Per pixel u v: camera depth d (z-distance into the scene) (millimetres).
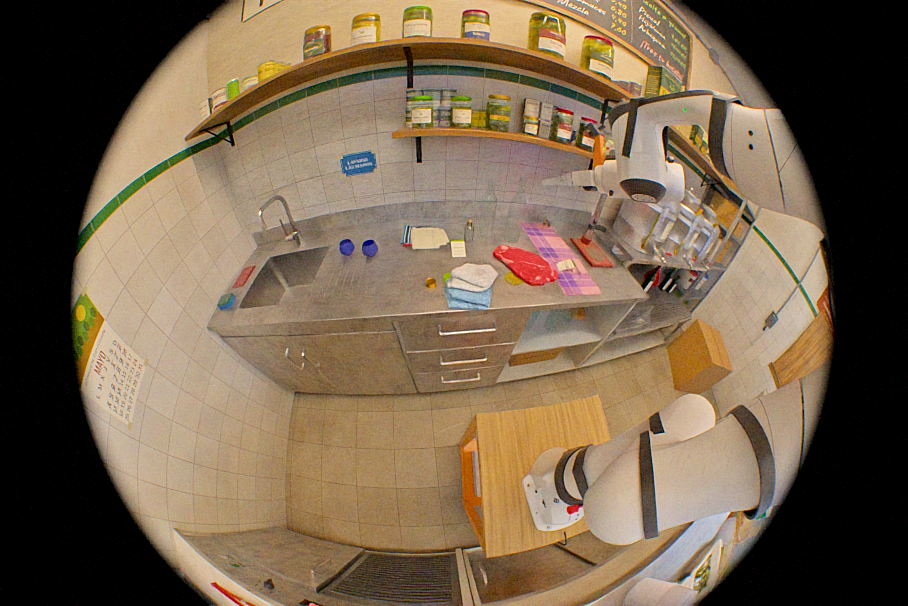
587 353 1228
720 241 803
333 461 1005
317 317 621
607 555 268
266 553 230
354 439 1121
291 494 786
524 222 1061
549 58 327
